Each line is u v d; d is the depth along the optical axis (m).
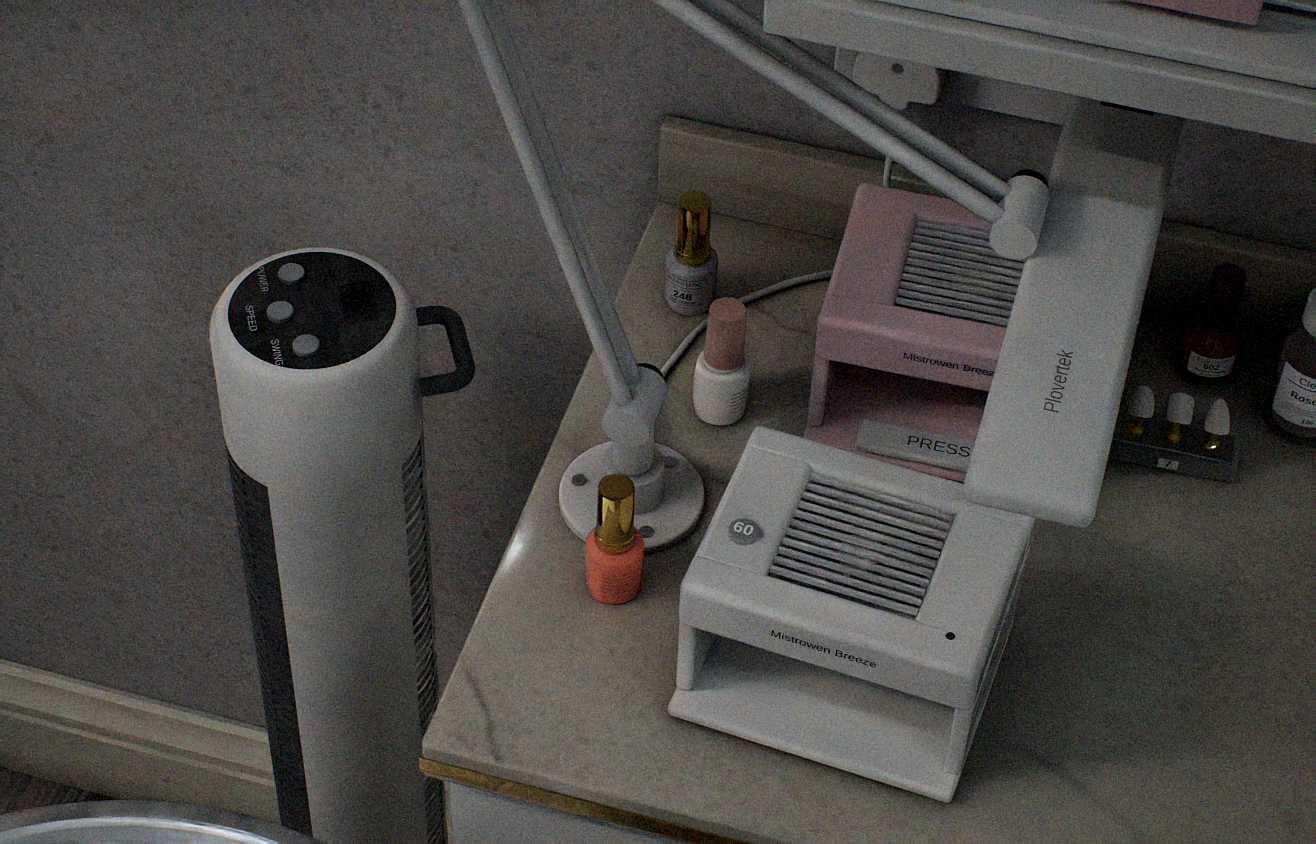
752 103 1.477
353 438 1.491
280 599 1.608
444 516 1.845
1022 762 1.257
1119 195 1.170
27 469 1.954
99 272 1.759
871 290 1.344
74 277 1.771
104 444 1.902
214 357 1.486
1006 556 1.219
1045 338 1.104
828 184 1.484
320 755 1.725
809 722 1.256
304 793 1.780
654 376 1.314
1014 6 1.050
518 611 1.313
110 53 1.601
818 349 1.344
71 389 1.864
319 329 1.479
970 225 1.384
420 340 1.713
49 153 1.685
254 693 2.090
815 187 1.489
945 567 1.213
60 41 1.606
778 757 1.255
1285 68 1.028
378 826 1.792
